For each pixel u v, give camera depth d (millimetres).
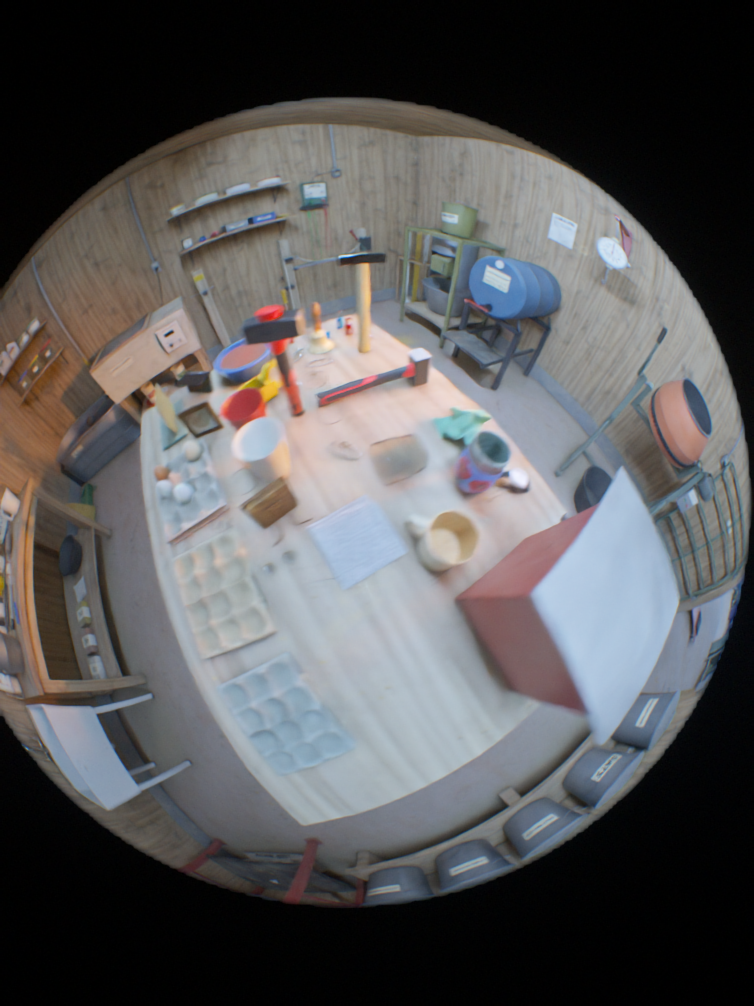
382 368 651
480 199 825
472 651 366
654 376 654
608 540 168
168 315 1110
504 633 281
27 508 608
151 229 682
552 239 689
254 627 402
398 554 443
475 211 845
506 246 1091
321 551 456
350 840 523
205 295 1372
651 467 983
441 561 362
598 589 151
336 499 499
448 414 572
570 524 277
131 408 1452
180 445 591
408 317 2232
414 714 329
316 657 384
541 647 205
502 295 1065
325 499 500
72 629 906
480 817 503
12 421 687
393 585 427
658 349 496
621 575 151
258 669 356
